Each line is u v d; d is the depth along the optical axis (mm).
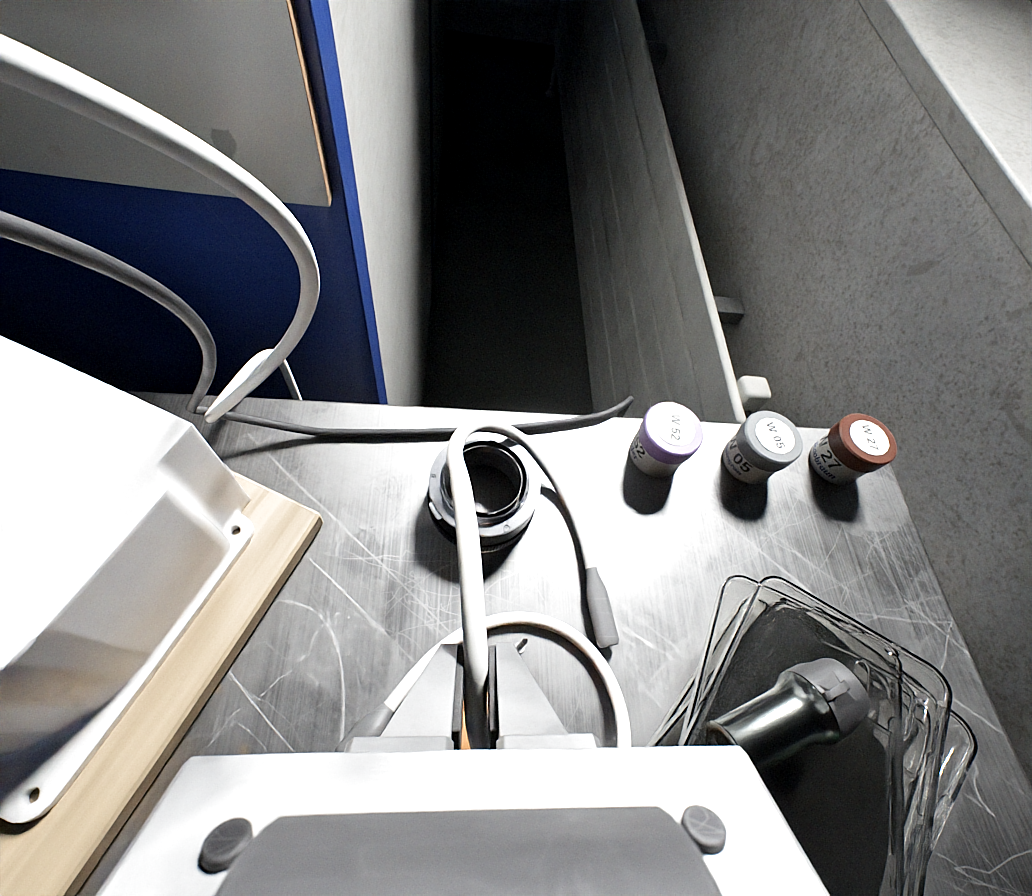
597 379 1169
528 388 1450
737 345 791
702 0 968
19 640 164
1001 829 258
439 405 1388
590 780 82
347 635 260
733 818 77
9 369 206
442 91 1736
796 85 682
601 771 83
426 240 1207
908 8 523
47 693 185
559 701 258
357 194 367
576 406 1442
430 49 1063
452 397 1405
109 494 188
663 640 278
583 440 330
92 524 183
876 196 543
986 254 431
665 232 819
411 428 314
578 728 253
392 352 629
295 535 265
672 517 313
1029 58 497
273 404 315
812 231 635
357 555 279
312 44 257
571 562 292
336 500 292
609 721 257
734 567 303
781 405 680
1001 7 544
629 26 1050
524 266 1671
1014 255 411
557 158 1962
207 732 234
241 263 373
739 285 793
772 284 710
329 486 295
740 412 595
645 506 314
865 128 563
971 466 433
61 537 180
